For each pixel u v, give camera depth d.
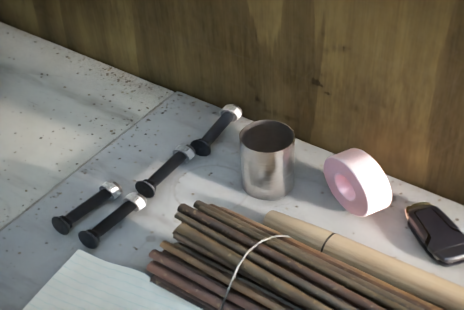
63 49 1.127
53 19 1.105
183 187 0.967
